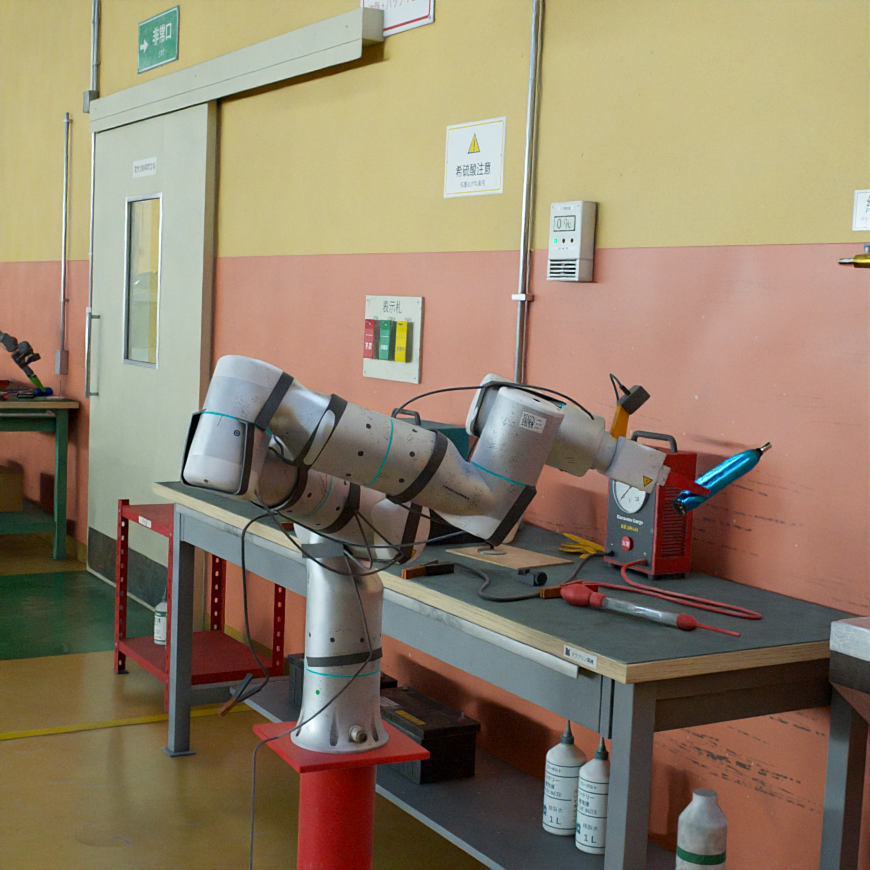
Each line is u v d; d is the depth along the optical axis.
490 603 2.583
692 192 3.024
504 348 3.659
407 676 4.122
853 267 2.634
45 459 7.495
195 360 5.426
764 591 2.812
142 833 3.481
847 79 2.644
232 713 4.523
